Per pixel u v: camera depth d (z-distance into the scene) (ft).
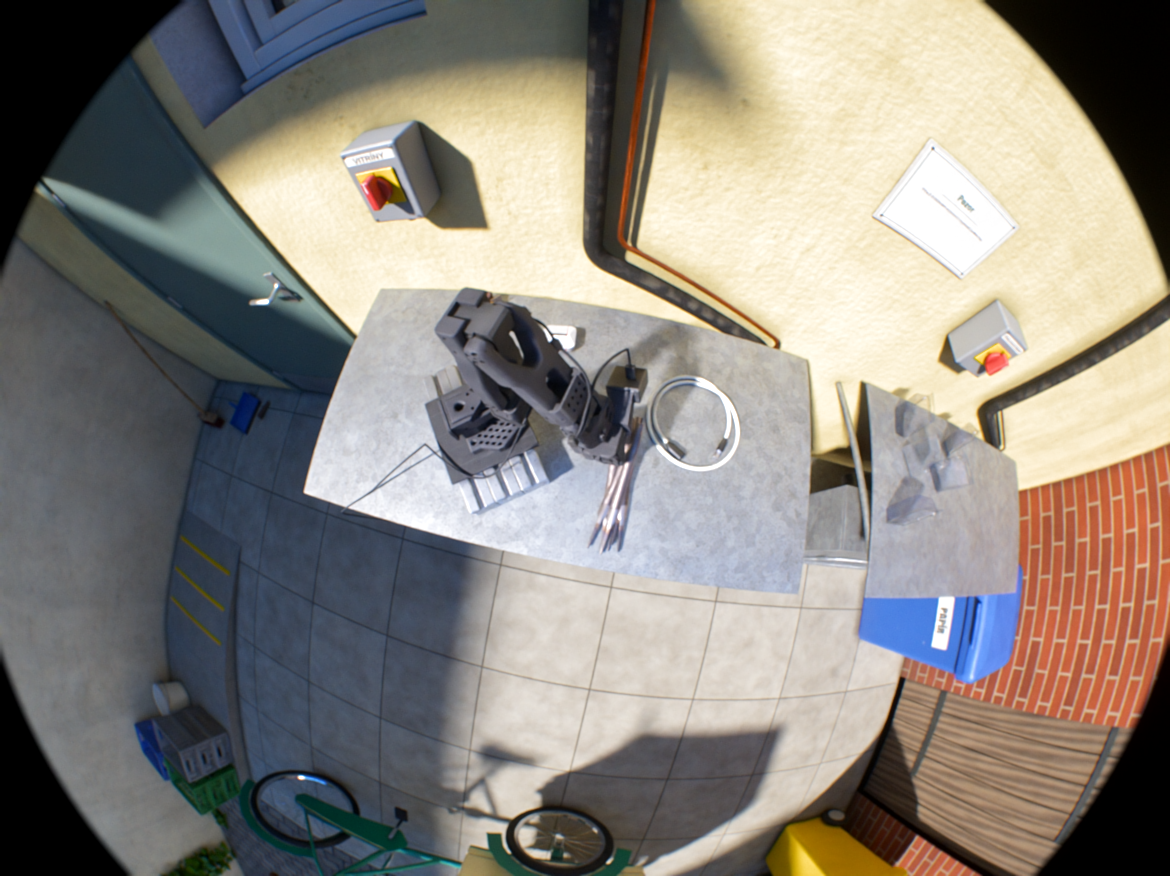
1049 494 1.988
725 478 1.733
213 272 1.812
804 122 0.700
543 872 2.438
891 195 0.794
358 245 1.783
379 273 2.098
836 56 0.367
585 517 1.681
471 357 0.848
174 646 3.721
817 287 1.529
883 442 1.801
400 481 1.702
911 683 4.115
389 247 1.822
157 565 3.873
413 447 1.742
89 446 1.919
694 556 1.646
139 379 3.117
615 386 1.338
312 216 1.452
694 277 1.779
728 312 1.995
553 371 1.048
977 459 1.803
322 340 3.295
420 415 1.781
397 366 1.846
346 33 0.480
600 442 1.329
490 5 0.427
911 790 2.556
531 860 2.622
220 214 1.176
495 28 0.533
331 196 1.321
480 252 1.861
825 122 0.656
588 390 1.116
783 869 2.771
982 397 1.616
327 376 4.527
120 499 2.853
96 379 1.897
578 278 2.000
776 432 1.794
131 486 3.190
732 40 0.479
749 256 1.503
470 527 1.660
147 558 3.572
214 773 2.585
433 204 1.361
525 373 0.946
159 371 3.657
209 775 2.356
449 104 0.874
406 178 1.090
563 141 1.075
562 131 1.024
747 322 2.033
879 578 1.610
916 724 3.451
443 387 1.675
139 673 2.451
